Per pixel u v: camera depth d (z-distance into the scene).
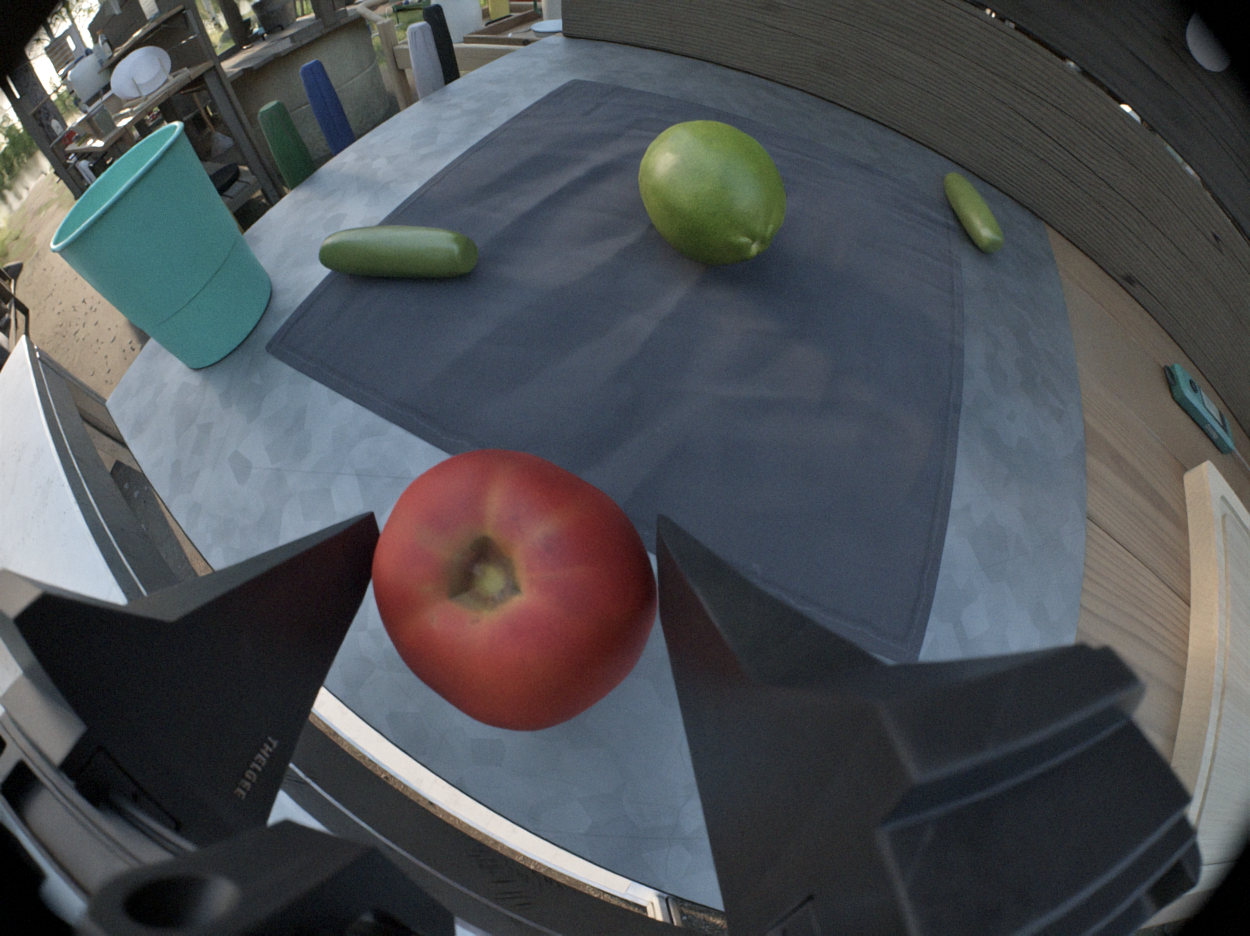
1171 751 0.095
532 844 0.552
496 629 0.075
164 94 0.706
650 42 0.300
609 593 0.081
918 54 0.206
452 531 0.080
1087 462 0.159
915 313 0.182
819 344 0.170
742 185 0.136
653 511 0.141
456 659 0.074
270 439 0.147
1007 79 0.179
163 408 0.151
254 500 0.137
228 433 0.147
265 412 0.151
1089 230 0.223
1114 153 0.160
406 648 0.079
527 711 0.075
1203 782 0.066
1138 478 0.158
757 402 0.158
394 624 0.080
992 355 0.178
